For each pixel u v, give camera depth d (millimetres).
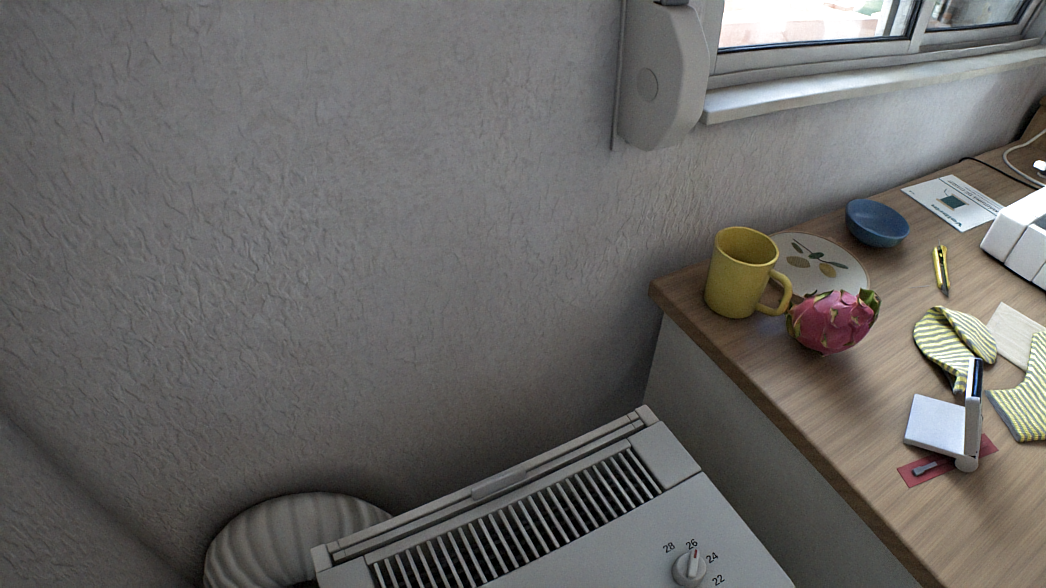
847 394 571
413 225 539
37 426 458
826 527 562
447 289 612
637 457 580
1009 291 696
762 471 649
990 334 613
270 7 356
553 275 678
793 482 599
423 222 542
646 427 608
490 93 487
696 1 517
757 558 480
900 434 526
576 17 474
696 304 686
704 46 450
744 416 654
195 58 352
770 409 576
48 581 409
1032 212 712
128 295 435
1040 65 1009
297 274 510
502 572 510
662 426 599
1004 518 442
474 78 470
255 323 520
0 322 385
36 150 329
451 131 493
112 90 335
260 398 580
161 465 568
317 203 475
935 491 472
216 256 458
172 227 421
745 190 753
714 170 695
